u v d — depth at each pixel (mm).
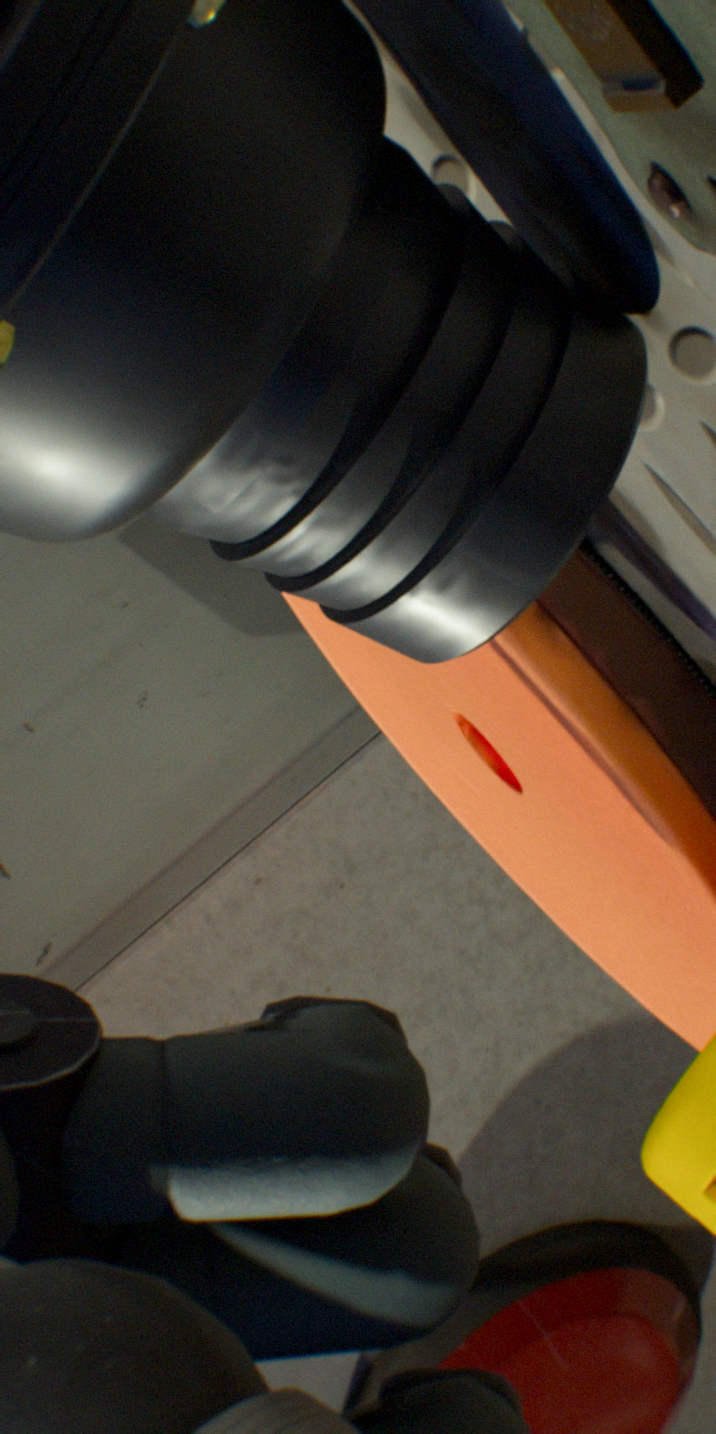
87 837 854
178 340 486
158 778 857
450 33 524
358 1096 254
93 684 883
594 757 644
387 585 525
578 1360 978
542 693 642
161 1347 188
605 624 649
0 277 461
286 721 854
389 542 518
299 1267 265
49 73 457
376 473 513
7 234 459
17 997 257
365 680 773
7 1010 255
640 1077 967
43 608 904
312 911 873
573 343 523
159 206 480
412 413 511
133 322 483
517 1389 970
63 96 459
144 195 479
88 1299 189
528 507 518
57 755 873
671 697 650
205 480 513
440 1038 917
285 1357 269
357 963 889
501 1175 954
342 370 506
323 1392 956
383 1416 270
